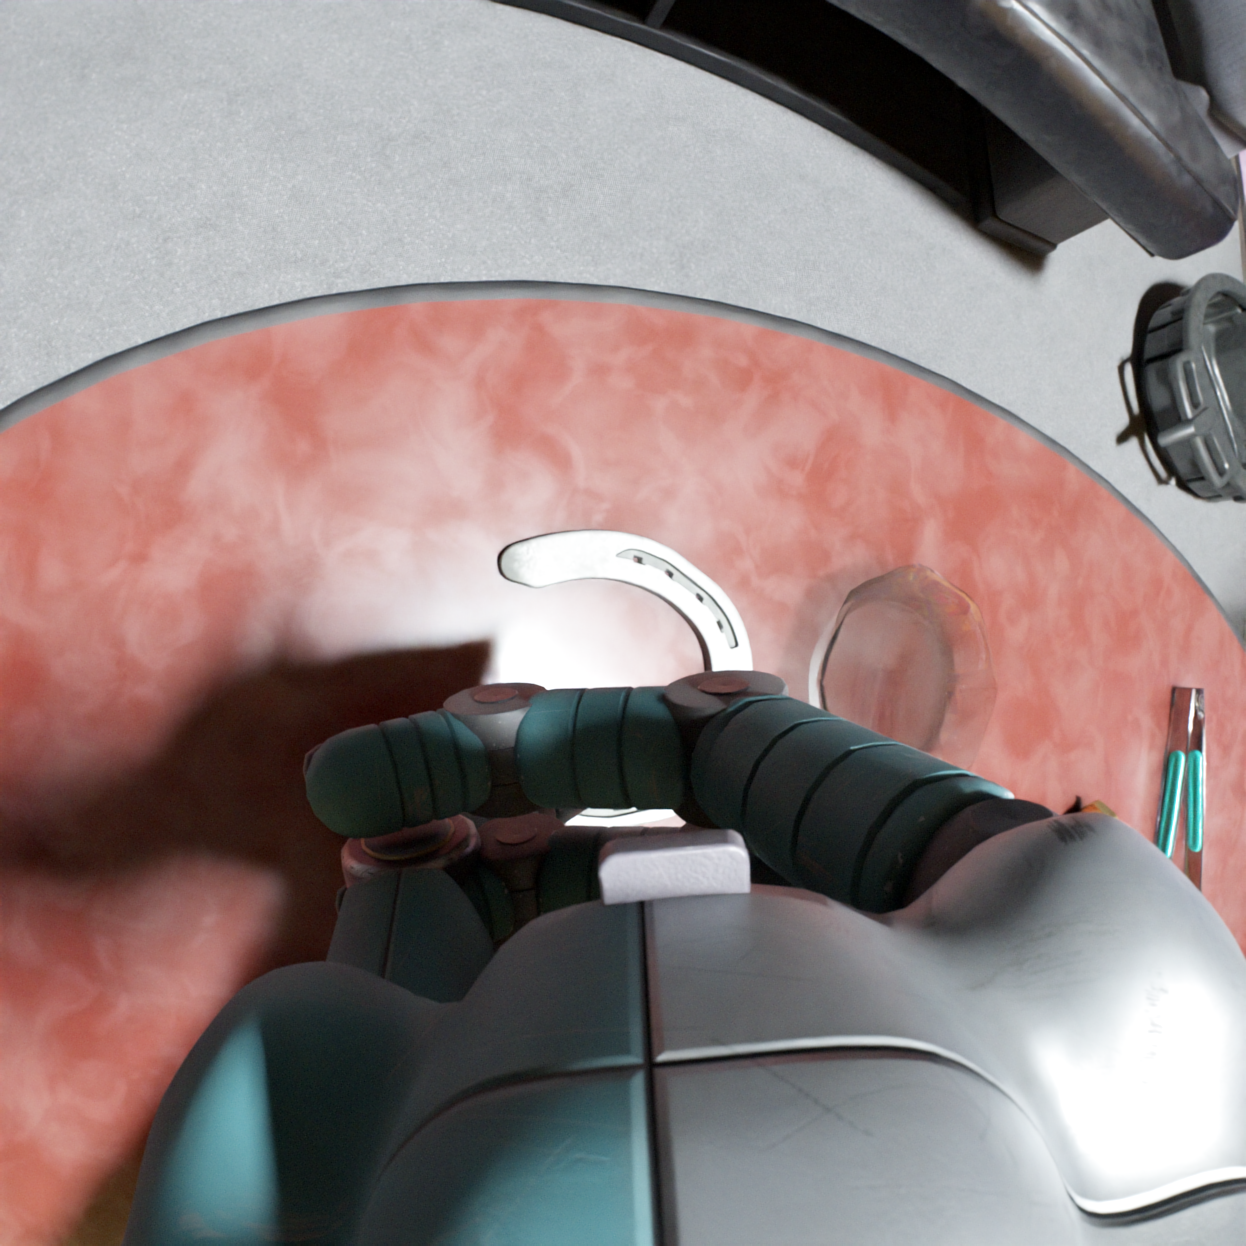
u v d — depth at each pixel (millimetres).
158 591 279
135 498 277
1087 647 454
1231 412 1361
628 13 910
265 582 294
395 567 313
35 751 259
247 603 291
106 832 267
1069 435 1204
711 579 362
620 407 350
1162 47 723
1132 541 476
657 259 948
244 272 774
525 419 334
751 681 172
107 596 272
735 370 372
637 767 163
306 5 799
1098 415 1238
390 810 161
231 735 287
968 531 420
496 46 885
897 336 1078
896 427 405
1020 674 430
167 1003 270
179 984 272
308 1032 77
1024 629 433
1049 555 444
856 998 55
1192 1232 52
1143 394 1280
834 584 385
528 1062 51
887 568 398
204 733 283
